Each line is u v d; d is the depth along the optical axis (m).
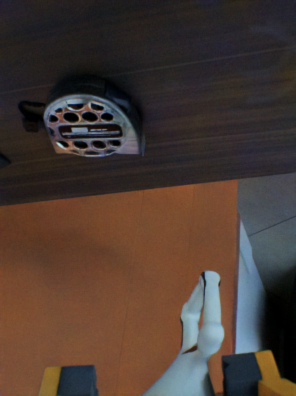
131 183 0.549
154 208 1.164
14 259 0.879
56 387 0.183
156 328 1.063
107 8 0.406
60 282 0.931
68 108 0.443
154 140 0.502
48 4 0.408
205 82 0.447
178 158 0.516
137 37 0.422
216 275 0.194
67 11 0.411
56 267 0.934
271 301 2.872
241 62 0.429
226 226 1.337
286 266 2.621
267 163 0.509
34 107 0.486
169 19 0.407
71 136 0.466
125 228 1.083
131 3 0.401
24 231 0.909
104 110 0.442
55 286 0.921
